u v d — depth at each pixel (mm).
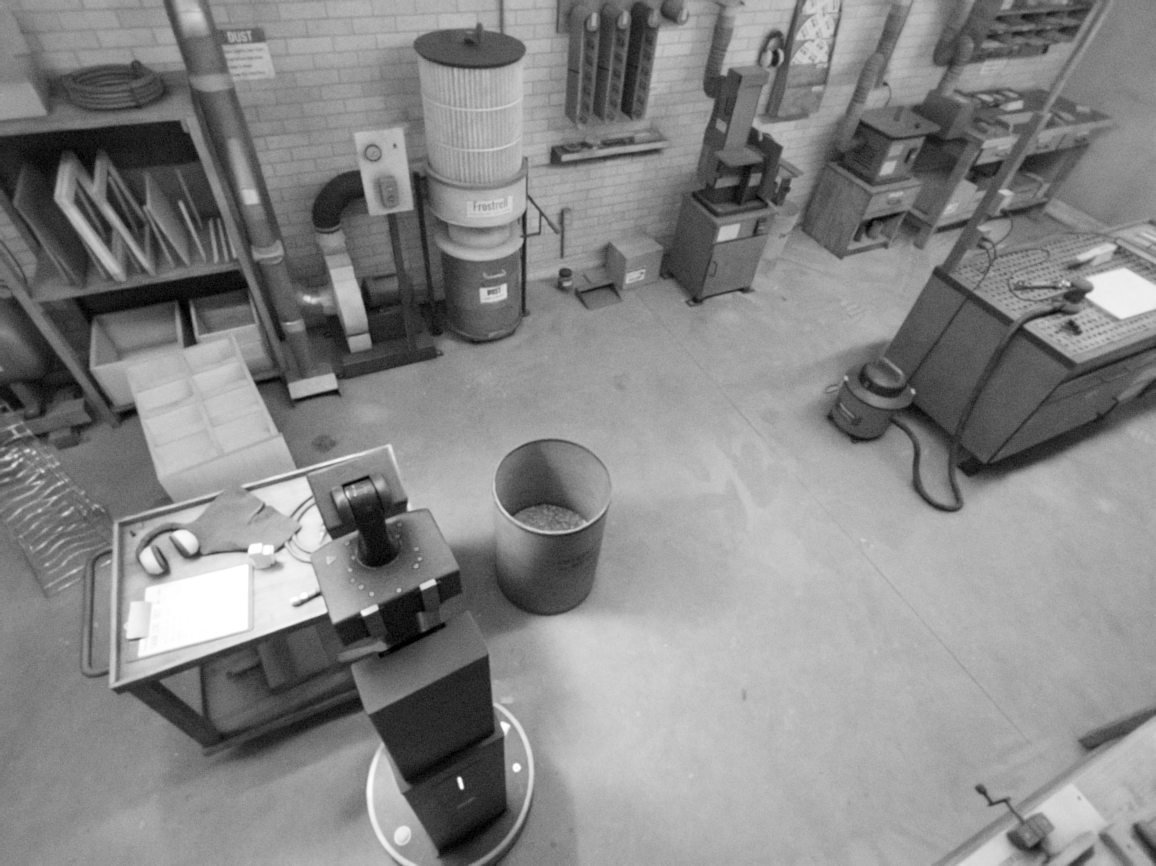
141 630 1679
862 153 4404
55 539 2708
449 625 1023
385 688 948
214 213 3094
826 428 3492
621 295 4242
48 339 2712
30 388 2923
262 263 2789
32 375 2823
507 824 1884
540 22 3148
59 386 3207
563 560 2282
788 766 2277
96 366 2925
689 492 3117
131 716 2246
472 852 1830
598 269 4441
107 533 2745
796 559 2888
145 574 1810
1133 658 2658
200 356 2846
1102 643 2696
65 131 2620
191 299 3242
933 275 3150
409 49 2983
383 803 1900
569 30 3217
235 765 2162
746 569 2835
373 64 2963
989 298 2951
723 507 3067
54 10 2379
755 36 3716
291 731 2248
